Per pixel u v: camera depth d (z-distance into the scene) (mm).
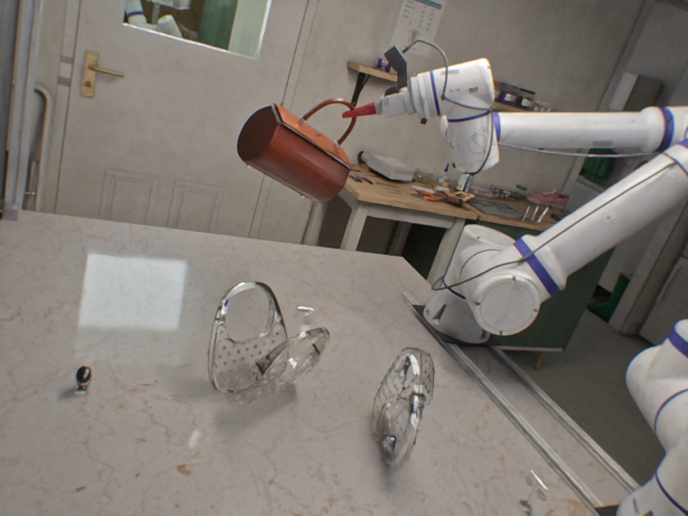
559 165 3258
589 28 2936
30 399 955
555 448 1269
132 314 1275
